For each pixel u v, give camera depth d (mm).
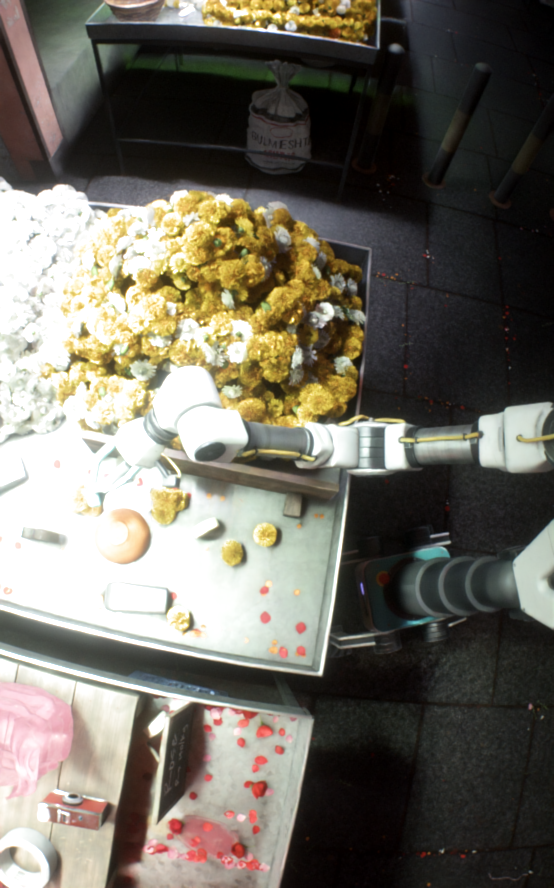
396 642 1389
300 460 799
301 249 911
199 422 658
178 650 821
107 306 850
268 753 820
